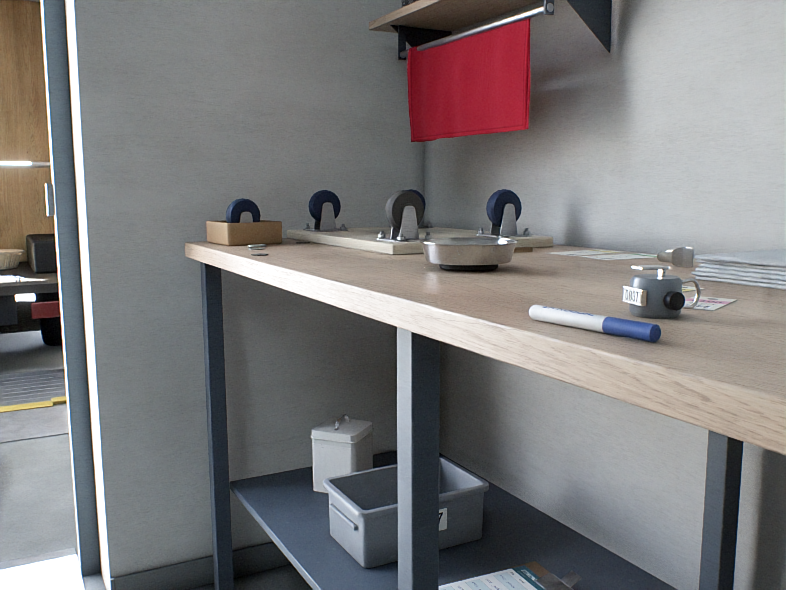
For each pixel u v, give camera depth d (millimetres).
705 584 1263
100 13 1694
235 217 1704
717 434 1221
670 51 1350
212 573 1974
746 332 647
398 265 1219
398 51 1870
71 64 1788
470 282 997
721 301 812
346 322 2079
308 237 1760
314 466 1818
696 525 1374
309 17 1923
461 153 1964
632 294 725
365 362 2122
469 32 1601
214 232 1709
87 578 2004
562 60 1601
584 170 1567
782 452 449
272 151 1921
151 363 1844
